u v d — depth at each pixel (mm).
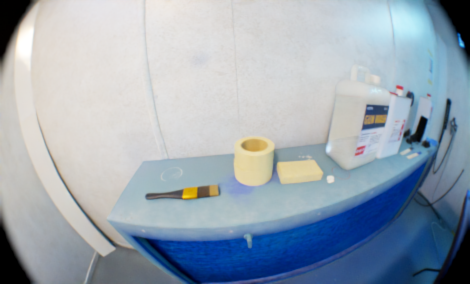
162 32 346
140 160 532
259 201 341
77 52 292
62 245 377
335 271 660
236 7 335
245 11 343
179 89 435
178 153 534
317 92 476
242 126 511
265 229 308
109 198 621
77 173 531
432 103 343
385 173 341
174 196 350
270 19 358
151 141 502
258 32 377
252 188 383
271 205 326
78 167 515
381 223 727
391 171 340
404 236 586
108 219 269
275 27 371
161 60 386
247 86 452
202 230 288
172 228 279
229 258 490
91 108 408
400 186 493
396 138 382
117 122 452
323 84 464
